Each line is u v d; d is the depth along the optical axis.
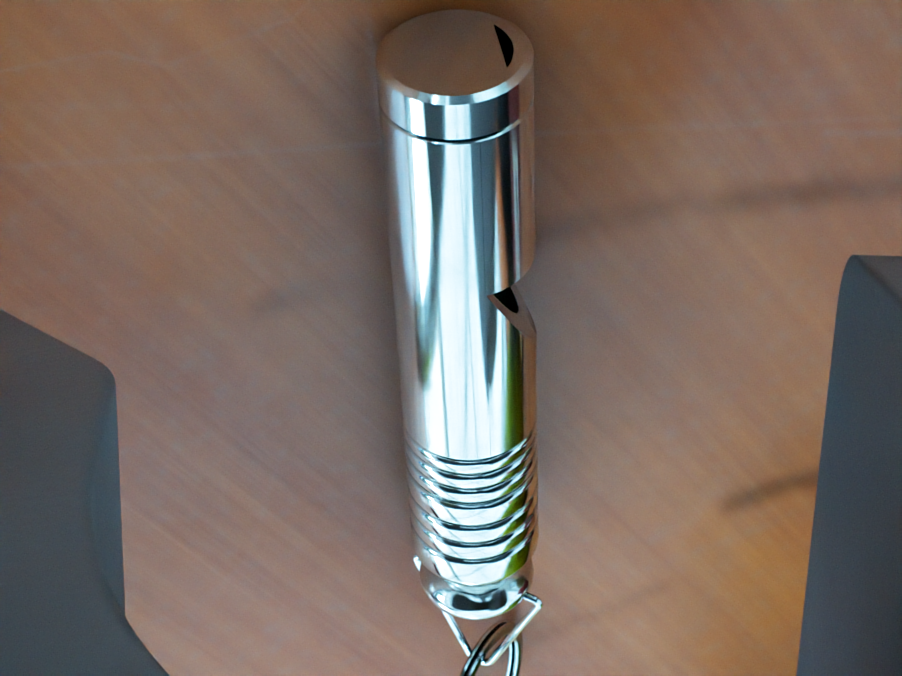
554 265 0.155
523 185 0.137
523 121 0.133
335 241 0.149
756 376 0.168
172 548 0.168
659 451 0.171
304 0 0.134
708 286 0.159
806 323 0.164
